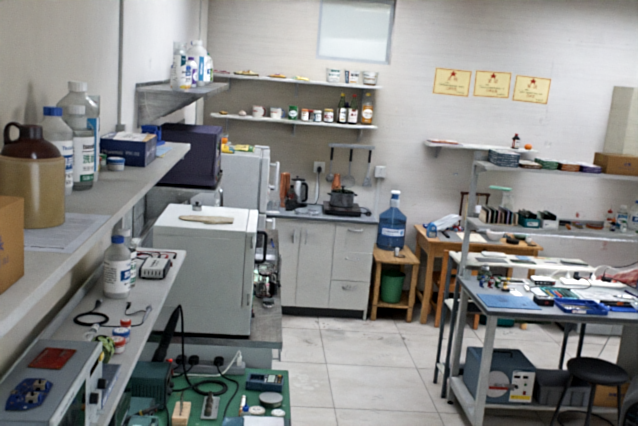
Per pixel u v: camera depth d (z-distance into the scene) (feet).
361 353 15.462
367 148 18.320
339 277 17.186
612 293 12.662
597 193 19.033
